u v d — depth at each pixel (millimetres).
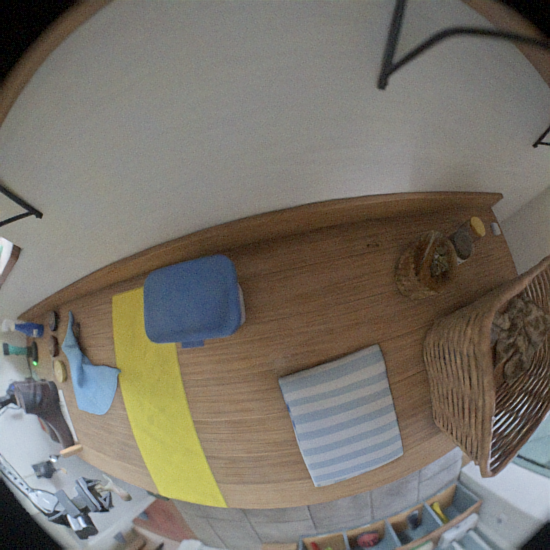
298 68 117
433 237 310
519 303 298
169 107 122
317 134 205
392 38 73
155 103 110
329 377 317
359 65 114
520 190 341
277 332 363
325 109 170
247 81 123
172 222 300
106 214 214
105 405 315
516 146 172
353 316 365
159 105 115
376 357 327
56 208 141
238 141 193
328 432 305
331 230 410
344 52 100
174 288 275
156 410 322
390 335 352
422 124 186
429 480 840
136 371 345
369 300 371
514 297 335
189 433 310
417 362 335
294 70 119
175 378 342
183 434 309
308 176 281
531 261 487
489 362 148
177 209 274
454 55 69
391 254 393
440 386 271
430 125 185
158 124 134
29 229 124
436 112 161
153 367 348
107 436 290
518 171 250
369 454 284
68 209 159
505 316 292
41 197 107
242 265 398
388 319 360
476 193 356
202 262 280
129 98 90
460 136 195
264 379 342
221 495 265
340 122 189
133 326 372
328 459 287
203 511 829
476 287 365
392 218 414
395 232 405
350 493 262
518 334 284
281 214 345
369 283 380
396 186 335
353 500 867
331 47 95
